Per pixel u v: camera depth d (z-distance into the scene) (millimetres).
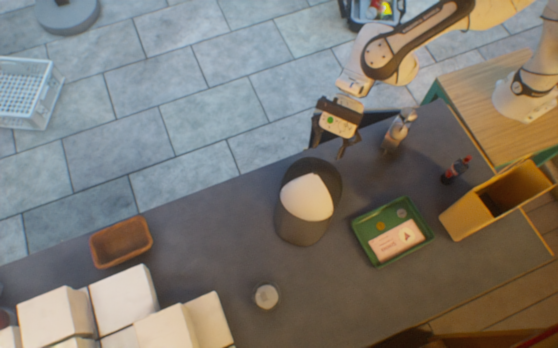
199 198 1166
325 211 1077
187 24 2624
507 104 1294
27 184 2155
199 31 2600
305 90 2414
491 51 2545
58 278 1070
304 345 1006
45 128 2298
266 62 2499
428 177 1196
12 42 2556
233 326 1023
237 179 1191
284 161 1216
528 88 1202
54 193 2134
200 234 1122
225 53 2527
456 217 1056
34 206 2104
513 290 1939
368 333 1018
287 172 1164
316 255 1099
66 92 2401
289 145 2261
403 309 1042
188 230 1126
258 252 1102
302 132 2296
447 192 1177
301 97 2393
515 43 2572
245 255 1098
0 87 2404
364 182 1189
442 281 1072
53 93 2358
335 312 1038
